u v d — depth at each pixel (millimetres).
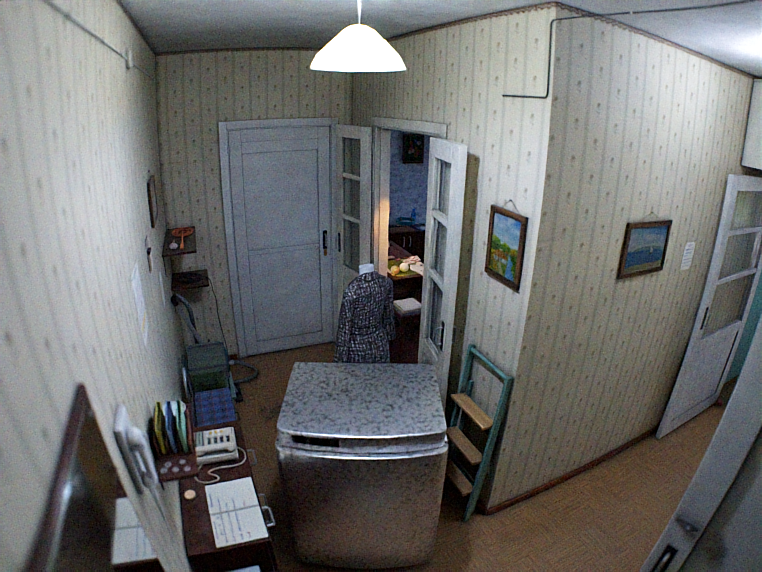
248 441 3064
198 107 3205
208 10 1757
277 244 3884
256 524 1584
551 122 1695
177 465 1331
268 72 3324
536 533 2352
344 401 2017
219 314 3872
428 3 1777
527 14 1667
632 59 1757
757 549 863
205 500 1672
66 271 763
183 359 2286
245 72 3252
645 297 2387
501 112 1958
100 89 1121
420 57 2541
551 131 1710
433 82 2454
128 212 1611
